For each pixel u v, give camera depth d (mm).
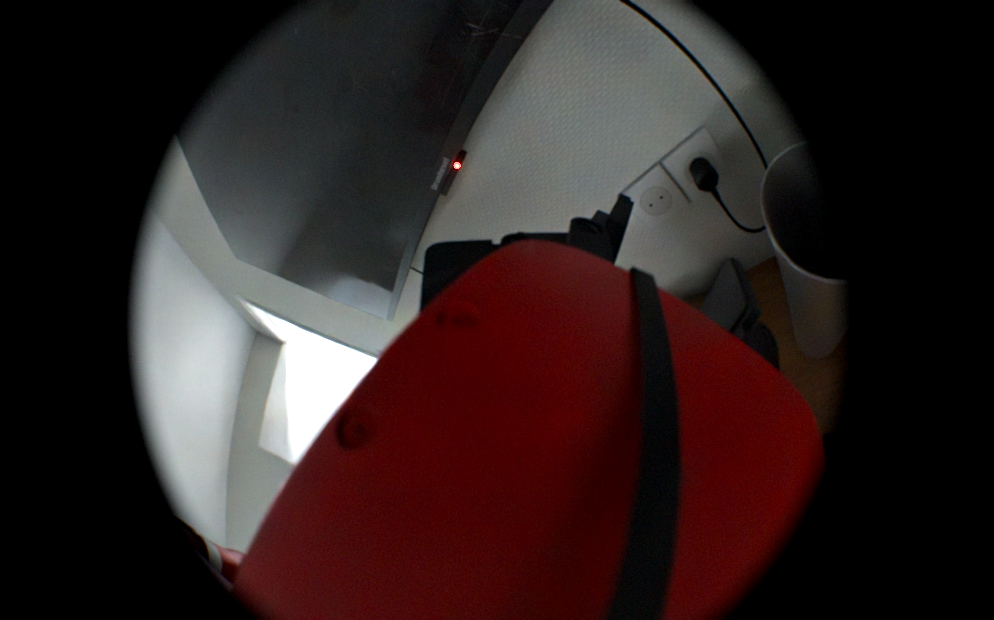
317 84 141
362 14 87
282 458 1677
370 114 184
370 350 1308
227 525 1032
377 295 536
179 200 315
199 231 474
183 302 710
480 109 181
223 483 1162
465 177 340
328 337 1254
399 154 231
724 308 72
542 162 297
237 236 377
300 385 1849
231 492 1219
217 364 1198
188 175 250
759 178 174
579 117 227
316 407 1867
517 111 238
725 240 295
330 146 215
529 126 254
